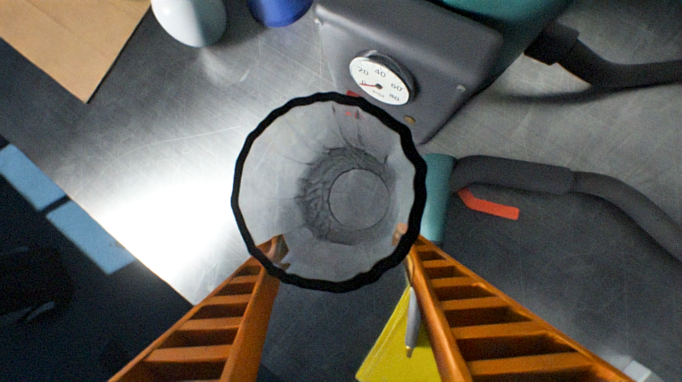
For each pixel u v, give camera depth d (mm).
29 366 1348
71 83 338
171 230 304
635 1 253
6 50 364
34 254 1275
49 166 336
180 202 305
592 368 51
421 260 87
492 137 262
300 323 274
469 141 265
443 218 230
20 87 354
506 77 265
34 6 359
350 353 265
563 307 241
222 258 292
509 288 249
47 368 1331
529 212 252
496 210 238
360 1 134
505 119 262
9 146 1483
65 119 338
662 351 227
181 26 258
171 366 60
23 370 1351
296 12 294
